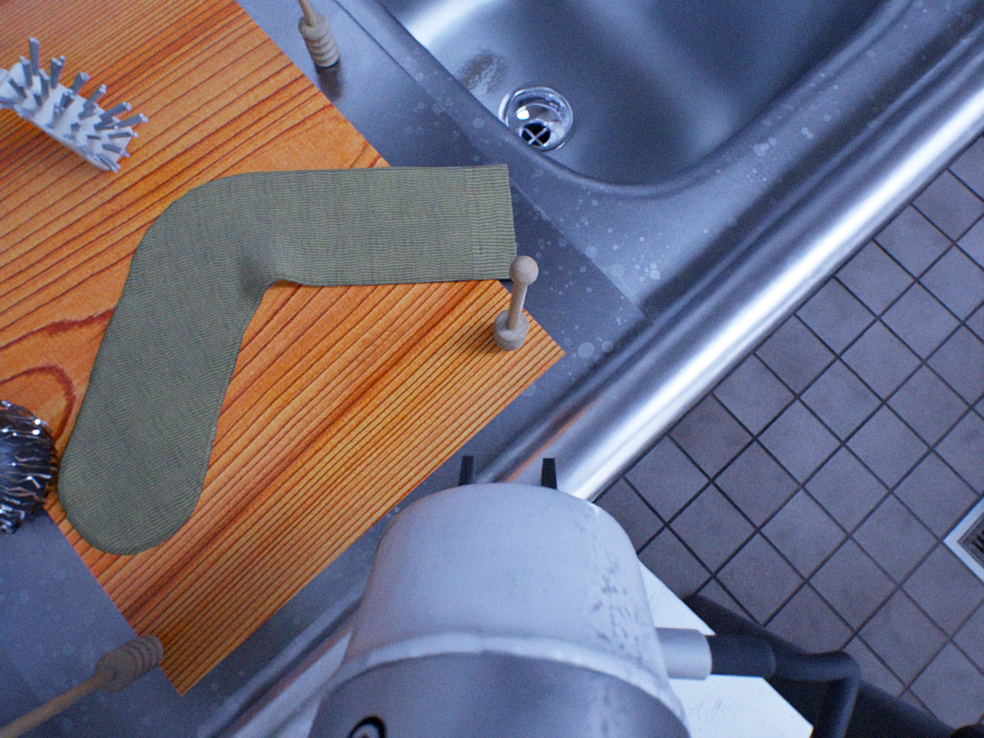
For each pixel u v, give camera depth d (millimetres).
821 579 1150
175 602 279
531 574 106
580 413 259
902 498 1184
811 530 1169
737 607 1138
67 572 284
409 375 302
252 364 302
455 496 130
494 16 707
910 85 366
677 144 674
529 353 304
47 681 274
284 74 336
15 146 326
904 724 551
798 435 1206
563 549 113
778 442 1203
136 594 279
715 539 1163
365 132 332
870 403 1221
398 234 313
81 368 301
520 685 75
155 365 298
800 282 265
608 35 694
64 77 335
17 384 299
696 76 655
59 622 279
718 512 1174
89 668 275
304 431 295
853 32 389
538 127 742
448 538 117
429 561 113
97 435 290
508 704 73
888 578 1155
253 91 334
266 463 292
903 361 1240
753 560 1156
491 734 70
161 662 274
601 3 686
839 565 1156
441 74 368
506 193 321
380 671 83
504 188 322
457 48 699
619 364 302
